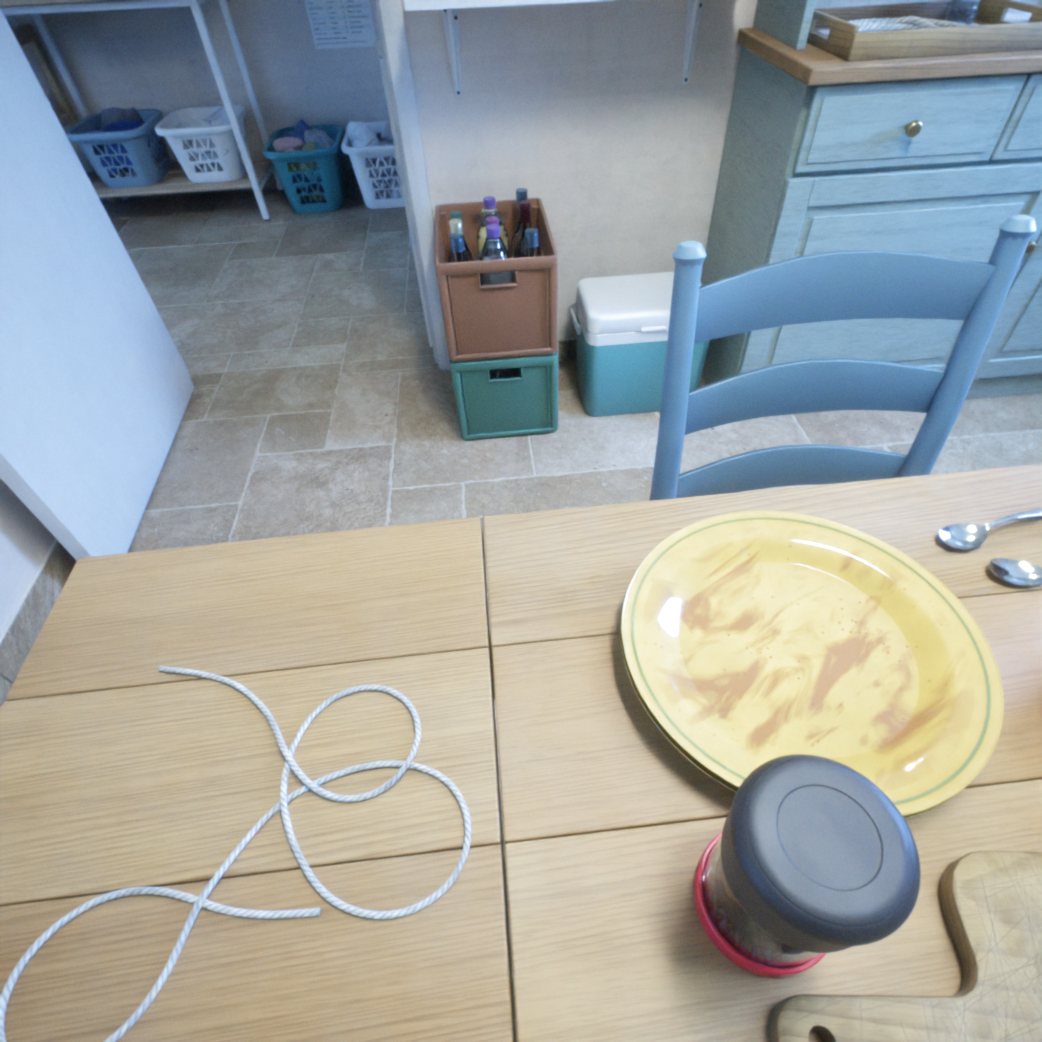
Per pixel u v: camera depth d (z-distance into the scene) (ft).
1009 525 1.852
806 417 6.281
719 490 2.803
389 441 6.194
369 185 10.076
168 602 1.755
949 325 5.629
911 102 4.247
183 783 1.402
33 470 4.256
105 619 1.723
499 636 1.634
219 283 8.674
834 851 0.882
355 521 5.448
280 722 1.493
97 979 1.157
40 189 4.695
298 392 6.816
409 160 5.429
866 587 1.641
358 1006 1.114
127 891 1.243
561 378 6.865
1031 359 6.005
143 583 1.806
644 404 6.307
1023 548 1.791
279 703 1.527
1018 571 1.724
